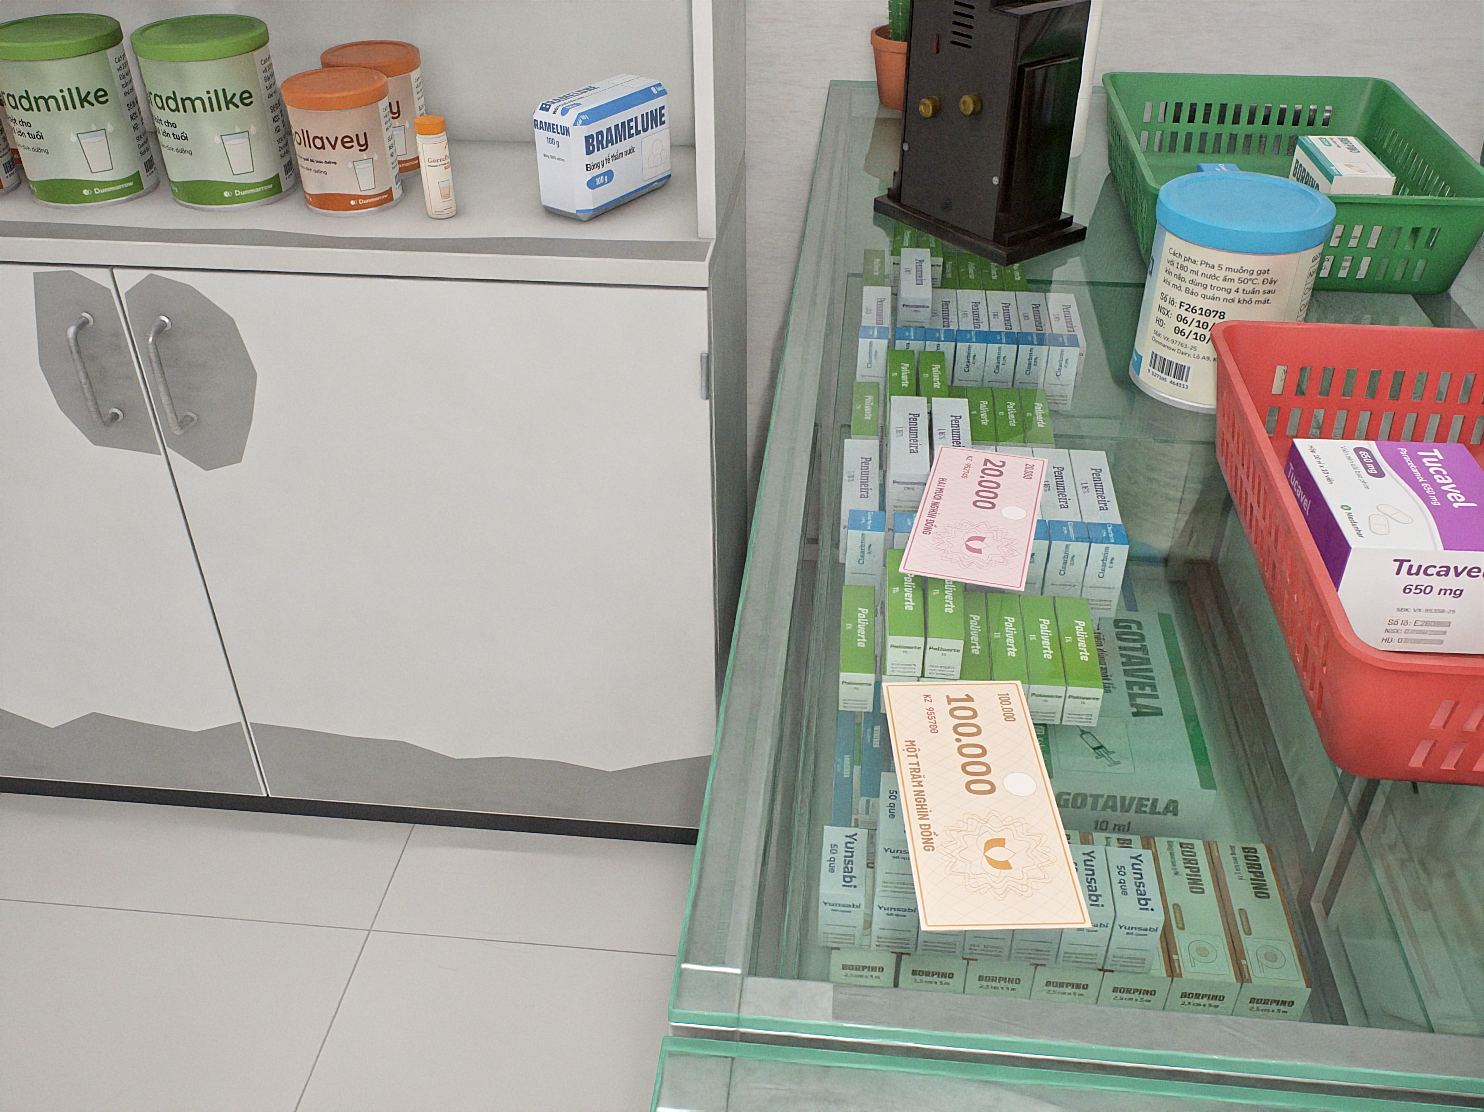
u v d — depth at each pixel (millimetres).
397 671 1580
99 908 1690
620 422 1348
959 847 536
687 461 1366
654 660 1527
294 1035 1536
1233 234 764
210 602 1554
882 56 1328
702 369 1297
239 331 1334
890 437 1063
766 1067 465
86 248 1296
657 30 1446
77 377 1387
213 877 1731
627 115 1305
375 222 1326
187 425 1385
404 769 1676
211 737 1680
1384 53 1411
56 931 1661
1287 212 784
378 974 1604
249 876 1732
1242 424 695
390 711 1620
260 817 1818
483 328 1303
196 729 1674
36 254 1306
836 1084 459
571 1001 1571
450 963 1617
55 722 1695
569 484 1398
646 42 1455
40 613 1587
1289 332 751
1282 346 755
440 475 1409
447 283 1279
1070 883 520
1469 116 1438
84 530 1505
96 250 1296
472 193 1393
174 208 1362
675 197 1379
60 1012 1563
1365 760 554
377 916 1677
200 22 1342
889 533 1045
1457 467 654
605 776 1645
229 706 1644
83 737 1705
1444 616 617
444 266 1266
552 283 1271
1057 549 975
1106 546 969
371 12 1468
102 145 1339
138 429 1417
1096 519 1036
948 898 515
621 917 1673
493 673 1565
